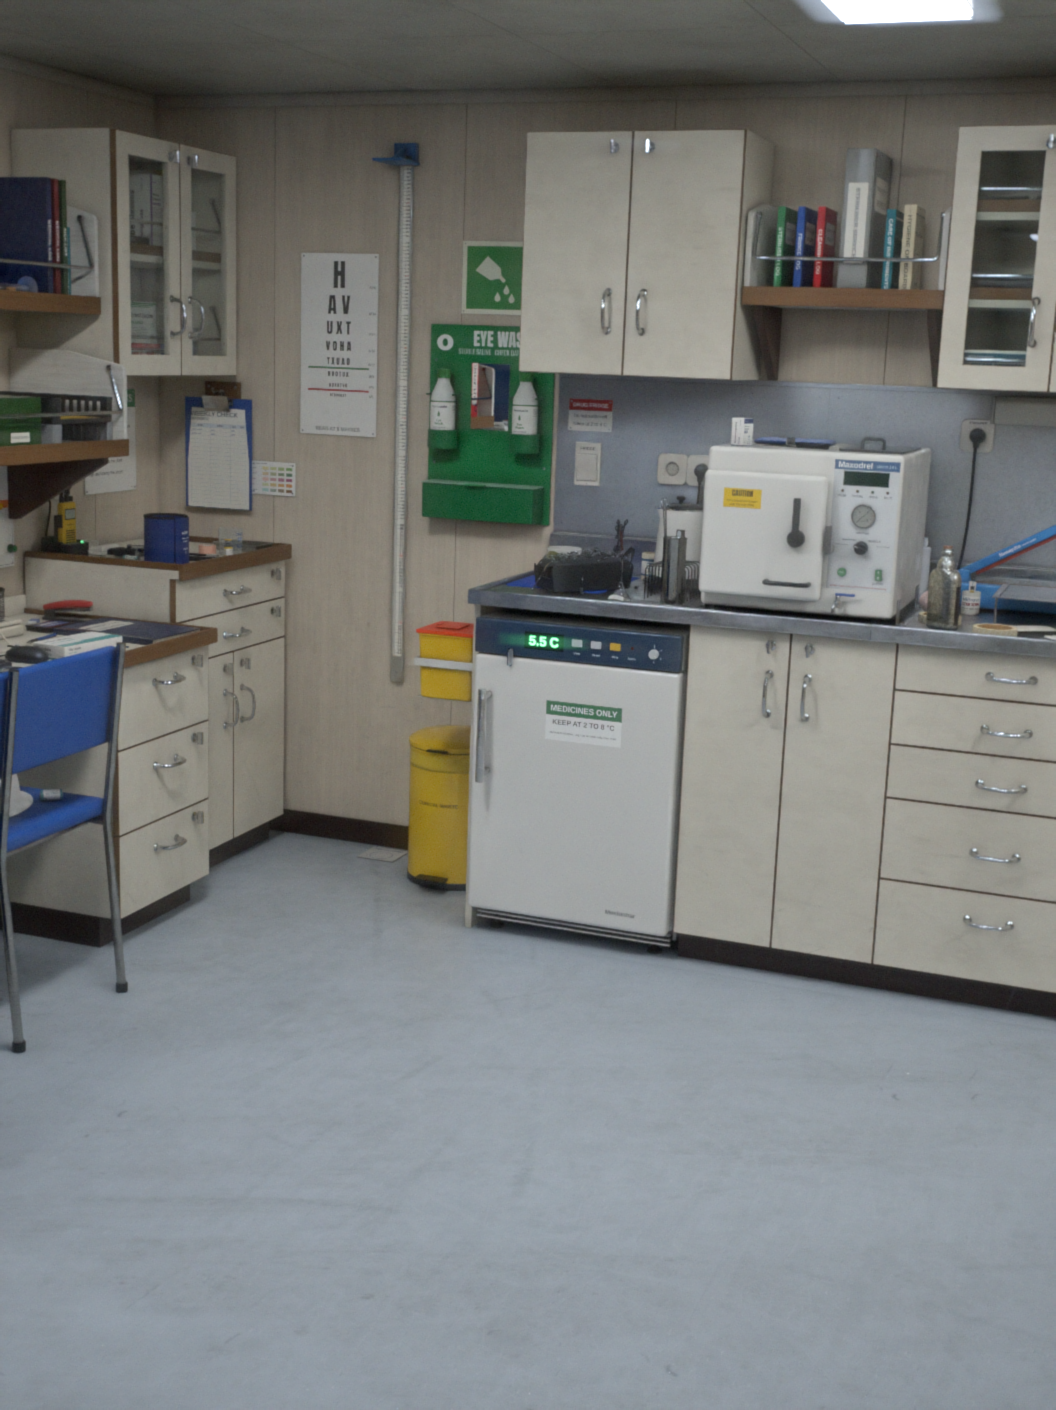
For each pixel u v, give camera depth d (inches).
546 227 171.48
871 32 144.73
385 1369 100.89
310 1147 128.11
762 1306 108.97
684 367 168.94
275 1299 107.80
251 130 194.94
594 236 169.87
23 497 179.76
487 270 187.60
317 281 195.08
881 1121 135.95
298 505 201.29
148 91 195.37
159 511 208.10
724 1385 100.54
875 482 153.91
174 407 204.95
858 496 154.69
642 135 166.40
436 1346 103.36
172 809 173.42
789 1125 134.63
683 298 167.77
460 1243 115.22
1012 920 156.27
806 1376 101.73
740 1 133.84
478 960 168.20
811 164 173.41
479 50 160.02
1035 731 152.53
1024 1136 134.30
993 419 168.68
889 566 154.80
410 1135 130.60
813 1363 103.06
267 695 198.78
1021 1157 130.74
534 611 174.48
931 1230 119.27
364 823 205.39
